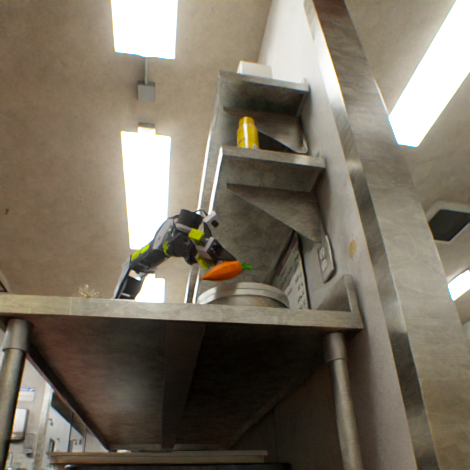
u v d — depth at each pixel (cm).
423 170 279.0
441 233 333.7
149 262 118.6
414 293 72.5
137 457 110.2
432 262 77.1
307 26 126.3
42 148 249.3
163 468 77.7
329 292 102.8
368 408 80.4
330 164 104.7
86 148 251.7
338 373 79.6
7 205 294.7
